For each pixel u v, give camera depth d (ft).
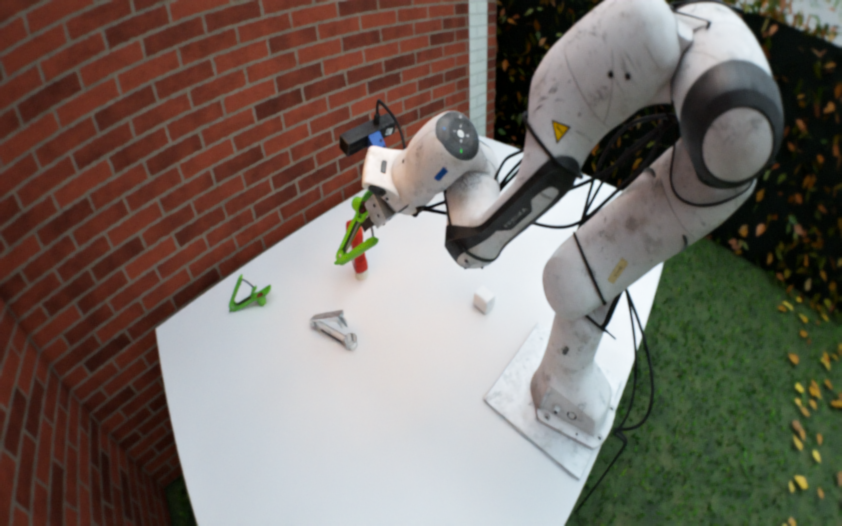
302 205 4.555
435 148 1.452
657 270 3.271
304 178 4.430
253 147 3.728
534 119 1.187
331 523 1.878
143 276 3.128
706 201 0.976
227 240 3.860
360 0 4.021
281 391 2.617
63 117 2.004
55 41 1.725
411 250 3.862
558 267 1.555
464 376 2.631
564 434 2.136
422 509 1.930
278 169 4.089
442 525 1.848
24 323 2.086
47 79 1.776
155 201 3.015
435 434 2.300
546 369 2.196
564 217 4.128
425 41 5.111
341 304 3.318
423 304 3.239
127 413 3.317
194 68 2.878
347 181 5.004
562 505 1.835
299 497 1.997
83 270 2.545
